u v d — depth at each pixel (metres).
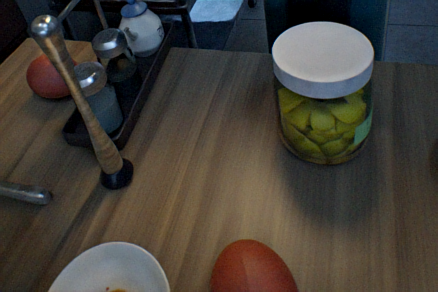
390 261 0.294
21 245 0.369
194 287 0.308
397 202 0.326
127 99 0.491
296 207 0.341
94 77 0.408
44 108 0.518
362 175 0.351
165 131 0.442
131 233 0.355
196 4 1.627
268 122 0.420
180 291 0.308
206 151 0.408
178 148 0.419
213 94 0.471
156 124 0.453
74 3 0.465
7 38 1.037
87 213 0.380
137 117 0.462
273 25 0.814
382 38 0.722
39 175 0.430
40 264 0.350
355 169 0.357
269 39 0.849
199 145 0.416
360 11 0.678
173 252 0.333
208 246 0.331
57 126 0.485
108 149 0.376
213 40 1.408
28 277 0.343
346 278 0.291
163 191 0.382
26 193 0.395
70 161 0.437
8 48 1.089
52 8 1.210
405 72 0.434
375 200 0.331
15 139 0.483
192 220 0.352
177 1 1.029
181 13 1.033
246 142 0.406
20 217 0.393
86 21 1.492
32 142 0.473
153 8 1.059
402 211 0.320
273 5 0.783
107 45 0.449
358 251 0.303
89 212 0.381
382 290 0.280
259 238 0.327
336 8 0.702
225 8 1.557
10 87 0.571
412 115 0.389
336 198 0.340
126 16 0.519
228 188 0.369
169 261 0.328
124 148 0.435
